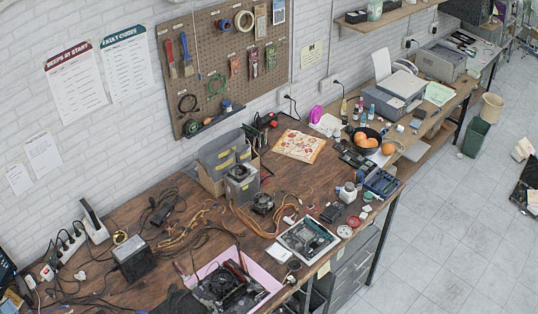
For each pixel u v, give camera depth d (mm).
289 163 2071
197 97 1883
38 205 1527
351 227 1754
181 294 1518
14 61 1156
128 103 1641
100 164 1686
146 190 1940
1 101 1188
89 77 1438
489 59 3450
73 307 1450
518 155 3424
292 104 2482
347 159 2070
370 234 2153
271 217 1810
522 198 3037
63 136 1478
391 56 3150
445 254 2739
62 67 1328
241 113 2201
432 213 3034
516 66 5064
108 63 1471
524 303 2339
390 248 2805
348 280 2191
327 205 1838
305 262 1620
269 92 2282
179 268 1584
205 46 1757
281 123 2323
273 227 1768
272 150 2138
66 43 1290
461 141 3698
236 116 2185
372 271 2466
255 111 2278
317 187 1943
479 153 3566
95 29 1351
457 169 3403
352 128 2535
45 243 1639
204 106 1945
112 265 1614
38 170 1452
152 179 1964
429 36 3535
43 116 1365
